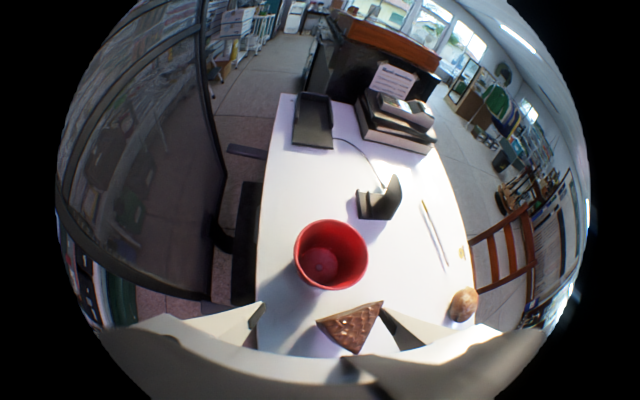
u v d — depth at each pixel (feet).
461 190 6.073
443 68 13.259
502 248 5.339
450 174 6.323
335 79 1.976
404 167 1.872
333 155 1.700
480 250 4.906
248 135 4.843
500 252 5.186
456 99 10.033
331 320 0.833
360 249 1.000
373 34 1.578
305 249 1.166
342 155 1.727
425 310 1.169
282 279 1.101
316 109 1.897
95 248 0.231
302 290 1.095
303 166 1.562
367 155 1.811
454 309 1.102
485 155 8.883
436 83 1.890
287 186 1.435
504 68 9.692
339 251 1.164
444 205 1.770
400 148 1.976
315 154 1.656
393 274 1.280
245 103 5.496
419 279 1.299
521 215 1.842
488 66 11.393
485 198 6.467
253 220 2.226
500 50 8.114
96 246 0.243
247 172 4.288
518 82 10.520
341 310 1.078
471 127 10.453
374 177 1.691
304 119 1.770
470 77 8.180
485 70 11.925
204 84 1.211
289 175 1.487
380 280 1.237
